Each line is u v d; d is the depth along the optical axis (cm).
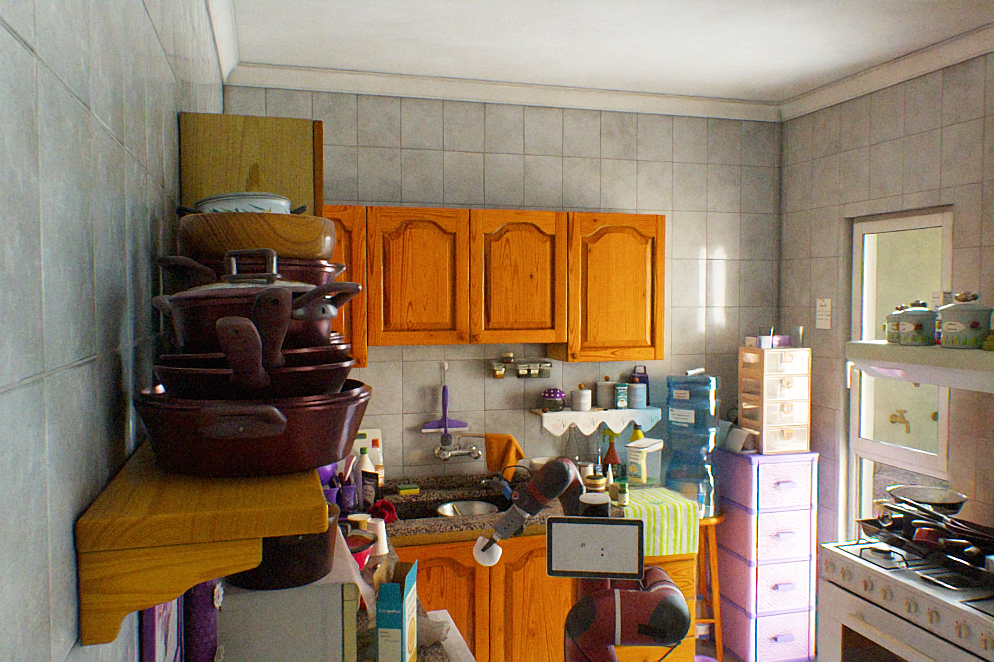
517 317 361.1
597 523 209.5
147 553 73.8
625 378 409.1
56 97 67.9
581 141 397.3
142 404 88.2
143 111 117.1
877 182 362.0
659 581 221.5
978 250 311.1
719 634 390.6
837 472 389.8
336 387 95.9
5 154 54.3
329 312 95.8
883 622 275.2
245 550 76.2
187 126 166.3
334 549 186.0
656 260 378.8
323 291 90.0
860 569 287.5
